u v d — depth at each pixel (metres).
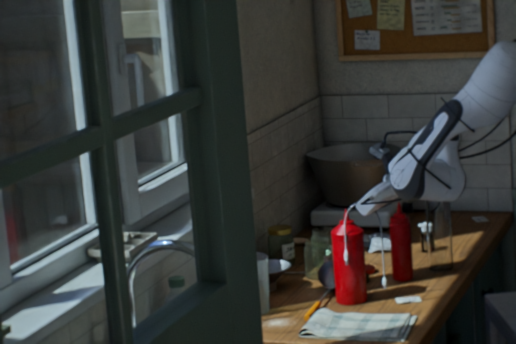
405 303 3.290
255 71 3.713
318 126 4.209
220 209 1.653
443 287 3.395
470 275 3.518
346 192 3.988
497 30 4.000
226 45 1.661
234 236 1.689
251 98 3.685
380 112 4.177
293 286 3.501
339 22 4.152
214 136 1.634
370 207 3.109
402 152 3.095
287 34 3.959
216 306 1.639
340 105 4.218
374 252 3.764
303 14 4.094
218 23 1.638
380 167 3.962
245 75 3.643
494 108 2.874
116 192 1.420
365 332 3.077
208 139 1.638
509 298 3.244
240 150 1.705
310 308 3.308
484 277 3.924
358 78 4.186
